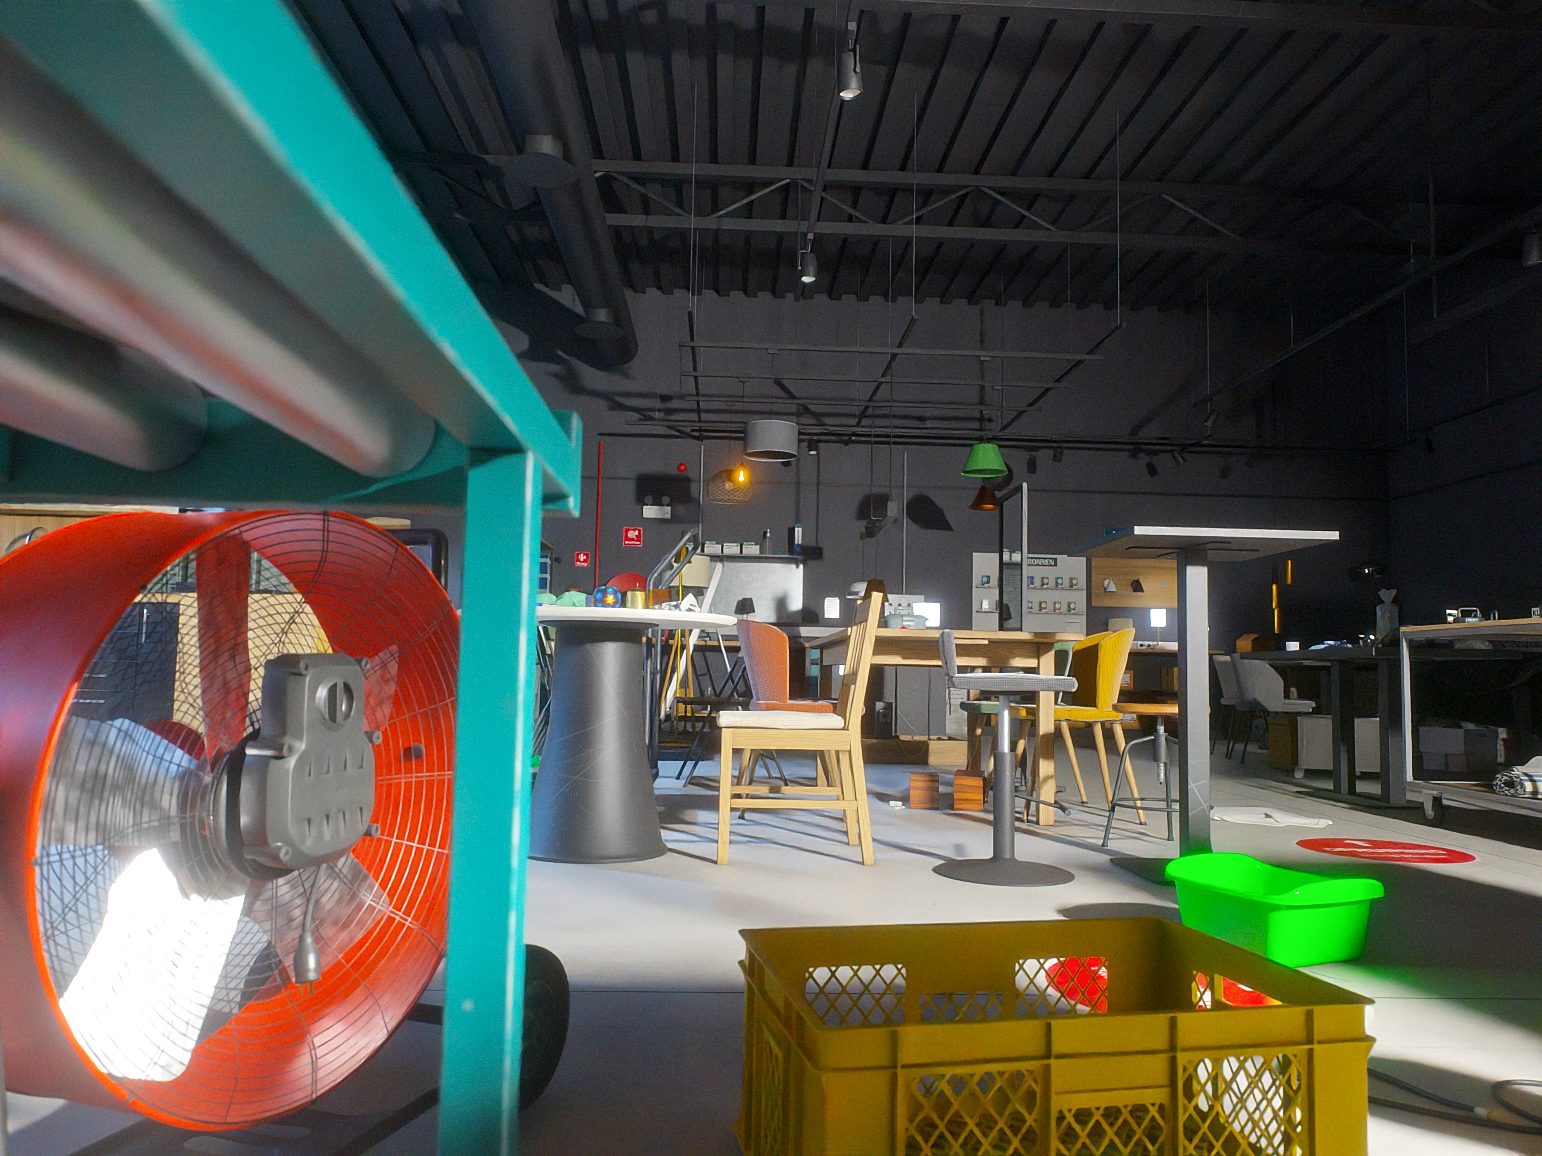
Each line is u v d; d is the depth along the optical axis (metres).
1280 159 8.535
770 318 11.697
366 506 0.834
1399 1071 1.638
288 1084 1.210
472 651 0.646
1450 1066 1.664
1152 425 11.793
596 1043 1.688
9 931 0.895
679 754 7.142
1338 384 11.922
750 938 1.337
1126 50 7.105
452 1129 0.625
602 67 7.431
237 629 1.129
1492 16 5.806
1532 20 5.814
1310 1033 1.106
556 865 3.222
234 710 1.238
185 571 5.517
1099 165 8.548
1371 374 11.948
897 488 11.614
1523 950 2.415
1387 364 11.926
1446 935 2.547
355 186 0.340
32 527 5.849
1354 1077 1.118
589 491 11.465
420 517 6.829
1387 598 11.658
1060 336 11.824
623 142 8.478
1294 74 7.336
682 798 5.010
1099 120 7.862
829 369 11.682
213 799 1.124
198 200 0.312
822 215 9.581
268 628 4.615
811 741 3.347
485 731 0.643
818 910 2.678
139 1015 1.104
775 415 11.617
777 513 11.536
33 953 0.885
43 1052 0.944
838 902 2.778
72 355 0.650
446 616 1.424
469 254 10.835
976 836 3.992
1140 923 1.494
